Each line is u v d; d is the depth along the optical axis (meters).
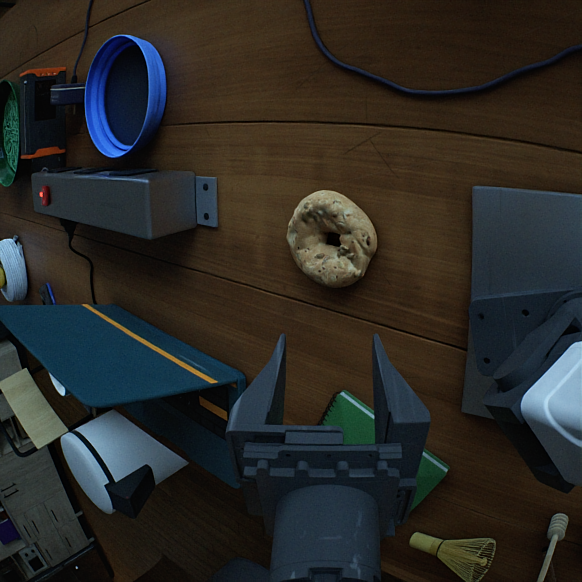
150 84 0.495
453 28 0.307
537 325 0.325
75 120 0.684
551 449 0.191
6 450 3.666
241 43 0.437
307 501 0.212
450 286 0.386
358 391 0.484
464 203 0.355
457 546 0.426
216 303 0.583
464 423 0.414
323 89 0.400
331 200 0.403
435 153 0.357
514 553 0.412
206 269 0.575
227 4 0.429
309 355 0.512
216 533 2.430
